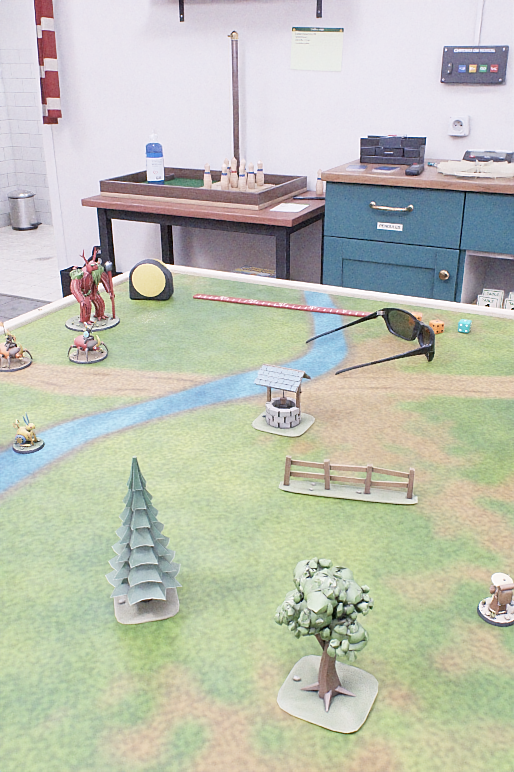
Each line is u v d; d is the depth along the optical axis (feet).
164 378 2.961
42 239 18.132
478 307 3.670
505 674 1.543
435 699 1.484
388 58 8.839
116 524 2.044
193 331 3.459
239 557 1.907
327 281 8.598
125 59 10.429
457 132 8.674
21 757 1.368
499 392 2.818
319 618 1.354
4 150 19.047
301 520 2.056
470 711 1.457
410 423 2.588
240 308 3.766
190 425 2.585
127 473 2.292
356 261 8.371
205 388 2.870
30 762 1.359
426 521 2.047
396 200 7.879
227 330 3.469
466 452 2.398
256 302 3.810
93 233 11.841
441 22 8.436
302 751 1.376
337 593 1.320
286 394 2.814
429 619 1.694
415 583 1.809
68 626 1.681
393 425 2.575
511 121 8.489
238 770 1.340
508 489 2.194
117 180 9.769
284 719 1.442
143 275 3.832
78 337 3.142
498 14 8.150
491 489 2.195
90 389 2.868
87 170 11.436
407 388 2.857
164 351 3.229
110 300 3.903
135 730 1.421
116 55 10.469
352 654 1.356
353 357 3.151
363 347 3.257
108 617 1.707
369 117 9.197
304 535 1.992
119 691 1.508
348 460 2.356
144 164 10.930
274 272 9.791
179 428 2.565
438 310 3.716
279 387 2.472
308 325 3.525
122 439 2.495
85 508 2.117
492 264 9.094
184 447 2.441
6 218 19.524
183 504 2.133
